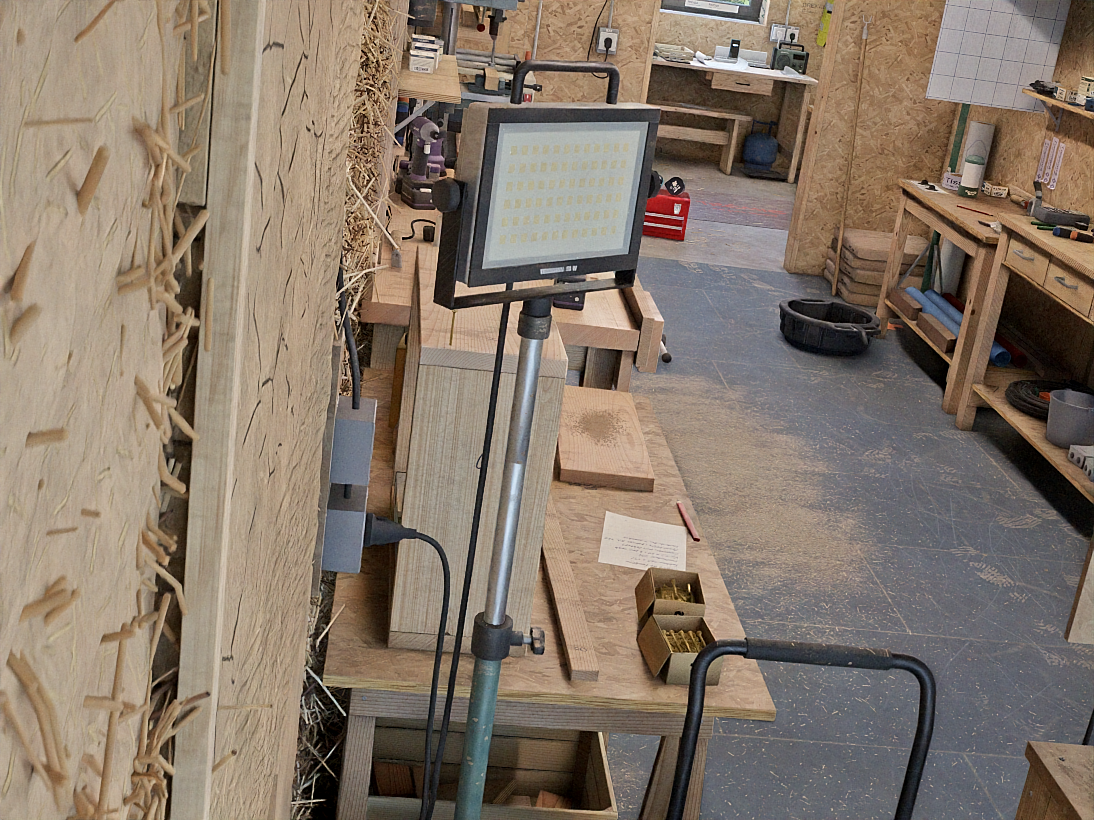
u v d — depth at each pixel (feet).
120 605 1.732
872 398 20.164
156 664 2.101
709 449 17.382
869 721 11.902
